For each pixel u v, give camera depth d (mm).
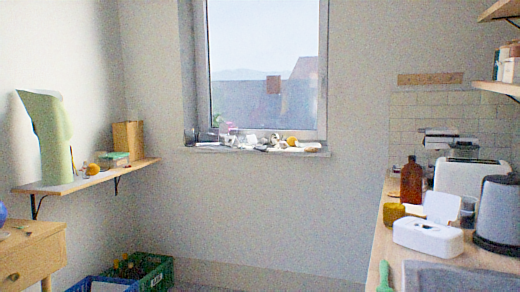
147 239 3173
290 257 2824
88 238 2746
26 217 2309
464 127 2366
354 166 2595
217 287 3012
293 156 2710
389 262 1289
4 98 2168
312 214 2729
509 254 1341
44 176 2239
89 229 2750
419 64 2396
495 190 1364
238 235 2924
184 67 2916
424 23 2359
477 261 1304
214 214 2960
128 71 3005
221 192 2917
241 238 2920
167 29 2858
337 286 2734
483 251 1375
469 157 2027
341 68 2531
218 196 2929
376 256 1330
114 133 2787
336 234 2698
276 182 2775
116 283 2708
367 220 2621
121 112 3003
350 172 2608
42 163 2236
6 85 2176
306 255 2785
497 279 1209
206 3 2975
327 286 2756
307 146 2652
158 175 3059
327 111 2801
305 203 2732
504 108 2296
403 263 1276
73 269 2642
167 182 3044
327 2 2678
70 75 2556
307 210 2735
